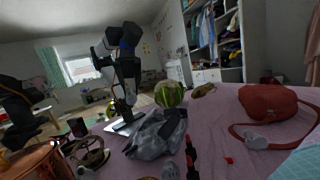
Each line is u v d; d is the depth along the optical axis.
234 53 1.648
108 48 0.497
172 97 0.688
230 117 0.475
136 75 0.379
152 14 4.054
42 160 0.165
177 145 0.345
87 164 0.361
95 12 3.092
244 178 0.247
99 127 0.721
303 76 1.410
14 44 3.546
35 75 3.821
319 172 0.117
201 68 2.301
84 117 3.061
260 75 1.670
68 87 4.194
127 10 3.393
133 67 0.385
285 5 1.368
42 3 2.338
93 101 4.405
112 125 0.659
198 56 2.644
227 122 0.447
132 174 0.326
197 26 2.134
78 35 4.090
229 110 0.522
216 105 0.614
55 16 2.838
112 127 0.608
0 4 2.115
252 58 1.556
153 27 4.844
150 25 4.943
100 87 4.574
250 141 0.298
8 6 2.202
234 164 0.281
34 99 0.453
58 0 2.366
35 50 3.438
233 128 0.405
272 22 1.513
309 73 1.219
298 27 1.329
